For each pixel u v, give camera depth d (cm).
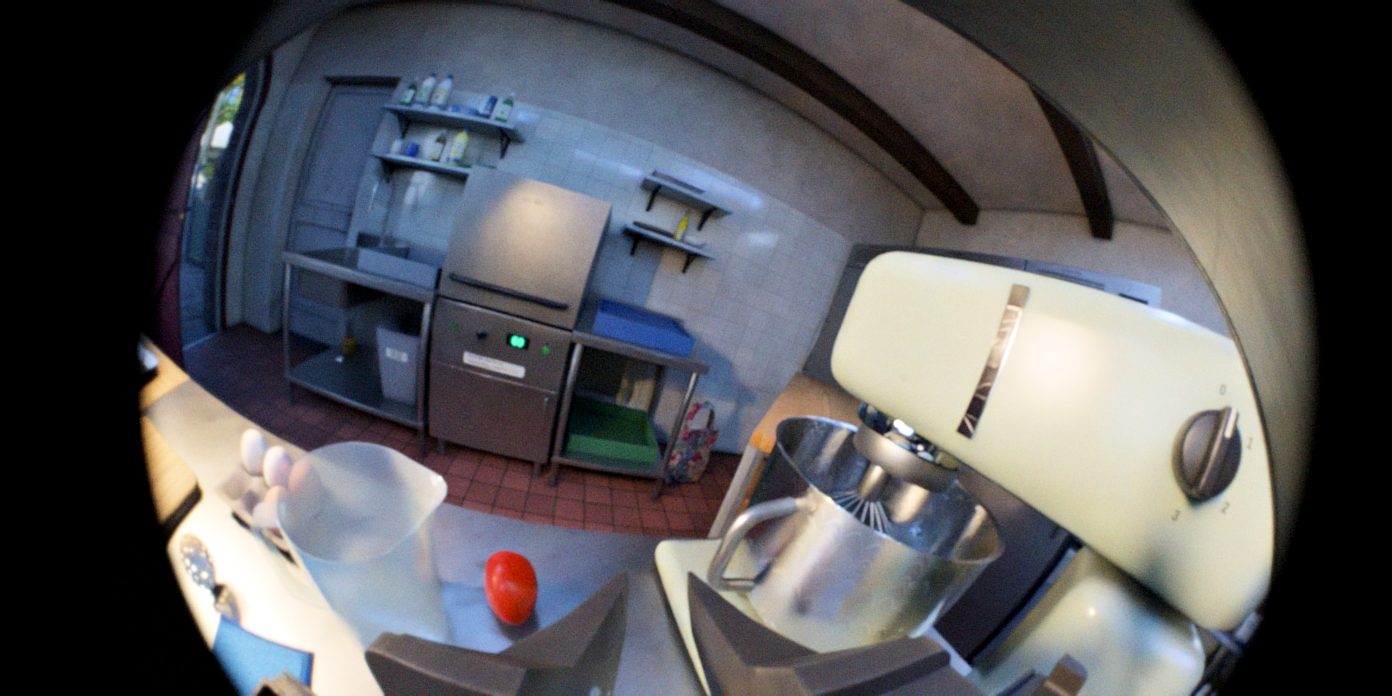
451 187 143.6
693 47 153.6
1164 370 6.8
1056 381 12.0
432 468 121.8
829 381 237.6
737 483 71.3
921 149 176.9
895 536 34.6
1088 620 7.0
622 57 151.6
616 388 224.4
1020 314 14.3
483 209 106.9
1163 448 6.3
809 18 105.7
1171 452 5.9
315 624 7.4
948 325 18.4
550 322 132.8
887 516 36.3
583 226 125.1
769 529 23.3
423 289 104.1
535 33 124.4
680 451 199.4
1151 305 62.8
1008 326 14.9
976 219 214.7
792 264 240.2
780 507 20.9
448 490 116.4
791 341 261.2
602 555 34.2
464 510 30.0
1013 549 98.1
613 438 189.3
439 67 107.6
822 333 257.5
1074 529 10.0
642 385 230.4
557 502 146.9
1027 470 12.7
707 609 7.4
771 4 102.7
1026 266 120.7
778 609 21.4
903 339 21.3
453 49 106.1
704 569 32.9
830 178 227.5
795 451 36.1
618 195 184.6
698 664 22.4
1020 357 14.0
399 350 115.1
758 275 233.9
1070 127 73.8
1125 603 5.9
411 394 124.7
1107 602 6.7
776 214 223.3
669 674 22.5
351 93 87.5
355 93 89.6
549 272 126.1
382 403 114.5
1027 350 13.7
